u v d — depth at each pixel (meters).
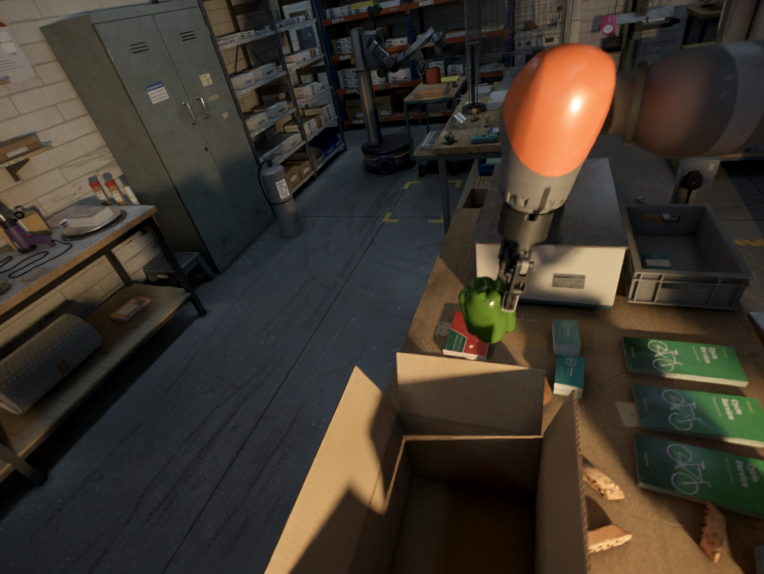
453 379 0.607
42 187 2.501
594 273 0.975
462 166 4.196
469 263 1.315
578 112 0.474
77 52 2.418
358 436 0.573
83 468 2.004
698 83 0.465
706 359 0.861
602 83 0.462
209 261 3.250
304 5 4.998
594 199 1.092
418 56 4.192
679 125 0.490
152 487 1.851
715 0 4.365
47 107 2.498
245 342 2.553
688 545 0.624
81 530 1.746
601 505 0.688
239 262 3.401
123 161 2.868
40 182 2.490
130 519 1.746
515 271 0.584
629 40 4.632
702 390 0.822
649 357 0.890
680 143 0.502
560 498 0.460
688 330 0.947
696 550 0.617
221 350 2.533
